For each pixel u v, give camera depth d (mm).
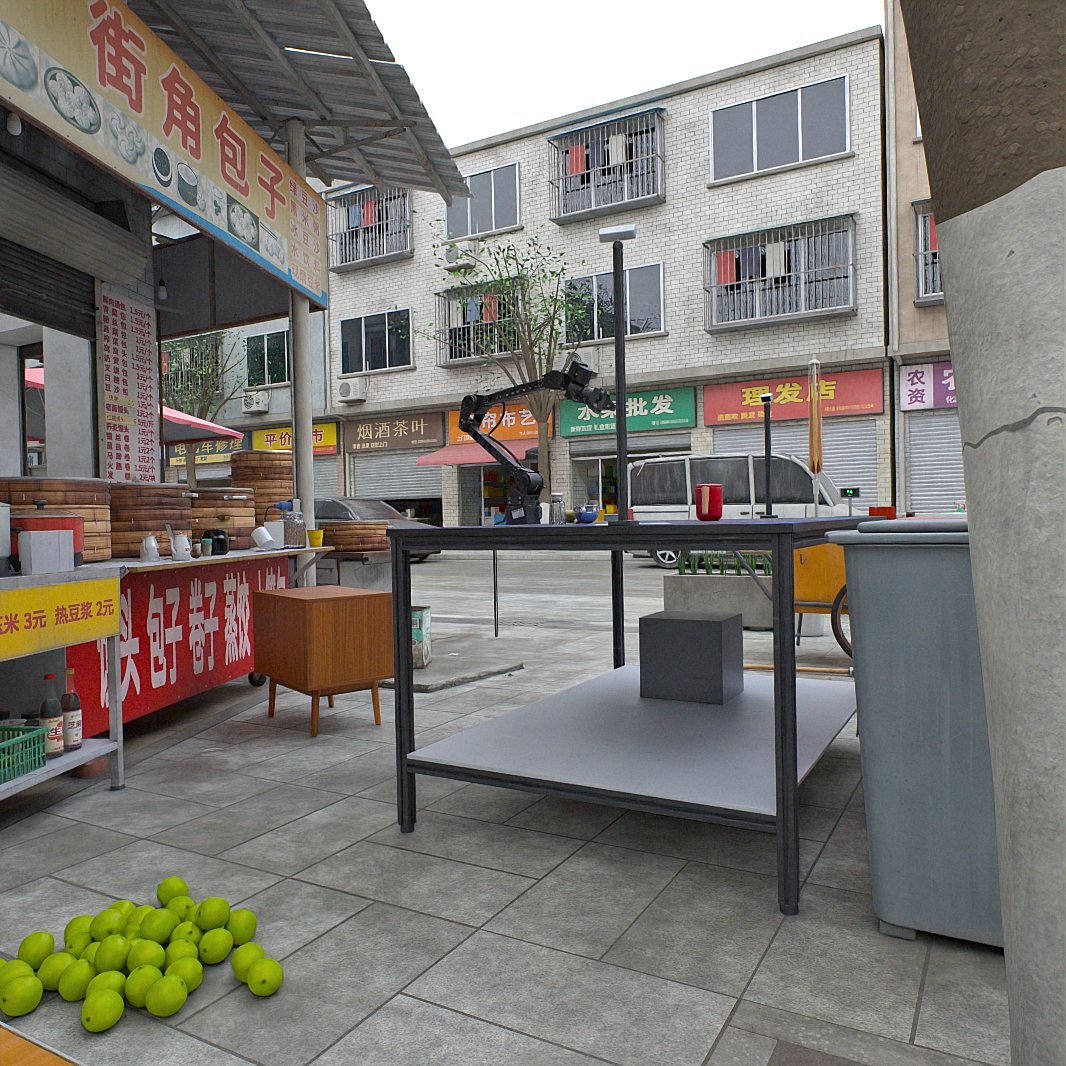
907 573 1713
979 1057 1396
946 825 1714
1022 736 714
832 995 1584
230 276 6203
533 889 2063
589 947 1779
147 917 1760
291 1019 1544
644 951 1758
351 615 3607
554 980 1655
